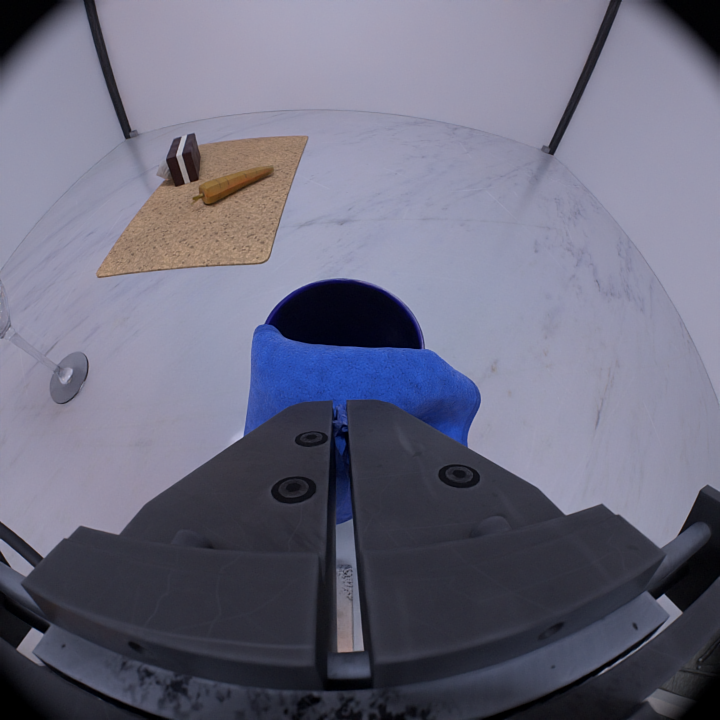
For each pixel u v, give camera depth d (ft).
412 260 0.979
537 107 1.693
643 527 0.577
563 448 0.695
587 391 0.791
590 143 1.552
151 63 1.200
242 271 0.896
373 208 1.121
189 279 0.868
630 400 0.792
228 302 0.831
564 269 1.082
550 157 1.988
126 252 0.915
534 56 1.277
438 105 1.841
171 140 1.559
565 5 0.786
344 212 1.090
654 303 1.106
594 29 0.871
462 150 1.630
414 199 1.190
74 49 0.676
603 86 1.171
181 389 0.689
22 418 0.566
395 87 1.719
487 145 1.792
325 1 1.049
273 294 0.857
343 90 1.744
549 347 0.858
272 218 1.031
